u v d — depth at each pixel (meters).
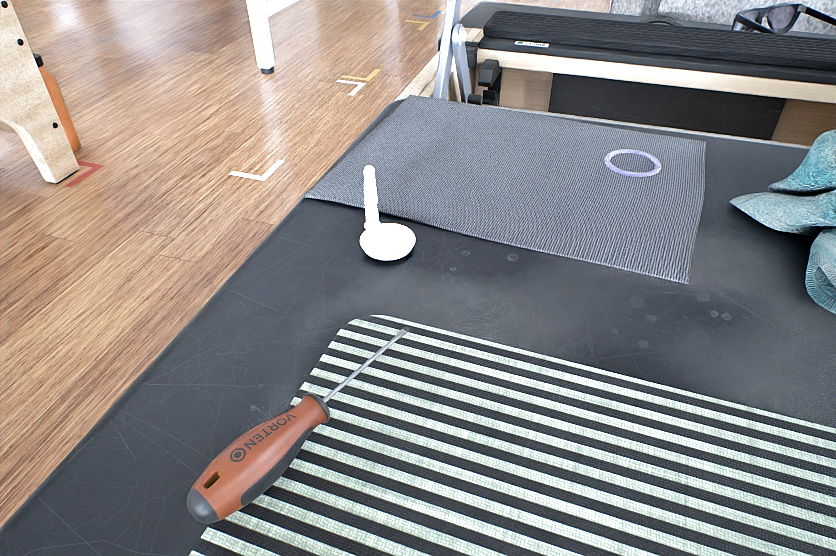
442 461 0.295
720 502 0.277
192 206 1.435
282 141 1.693
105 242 1.325
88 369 1.036
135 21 2.577
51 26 2.535
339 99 1.915
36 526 0.277
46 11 2.707
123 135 1.732
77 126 1.782
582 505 0.276
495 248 0.434
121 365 1.042
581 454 0.297
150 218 1.397
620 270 0.413
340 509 0.276
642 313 0.379
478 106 0.620
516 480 0.286
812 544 0.261
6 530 0.277
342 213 0.476
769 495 0.279
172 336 1.096
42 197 1.474
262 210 1.418
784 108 0.883
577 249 0.429
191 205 1.439
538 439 0.304
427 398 0.325
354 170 0.520
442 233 0.450
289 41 2.355
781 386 0.332
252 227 1.364
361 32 2.431
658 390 0.328
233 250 1.297
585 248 0.429
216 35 2.421
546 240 0.437
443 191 0.491
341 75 2.073
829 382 0.334
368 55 2.224
